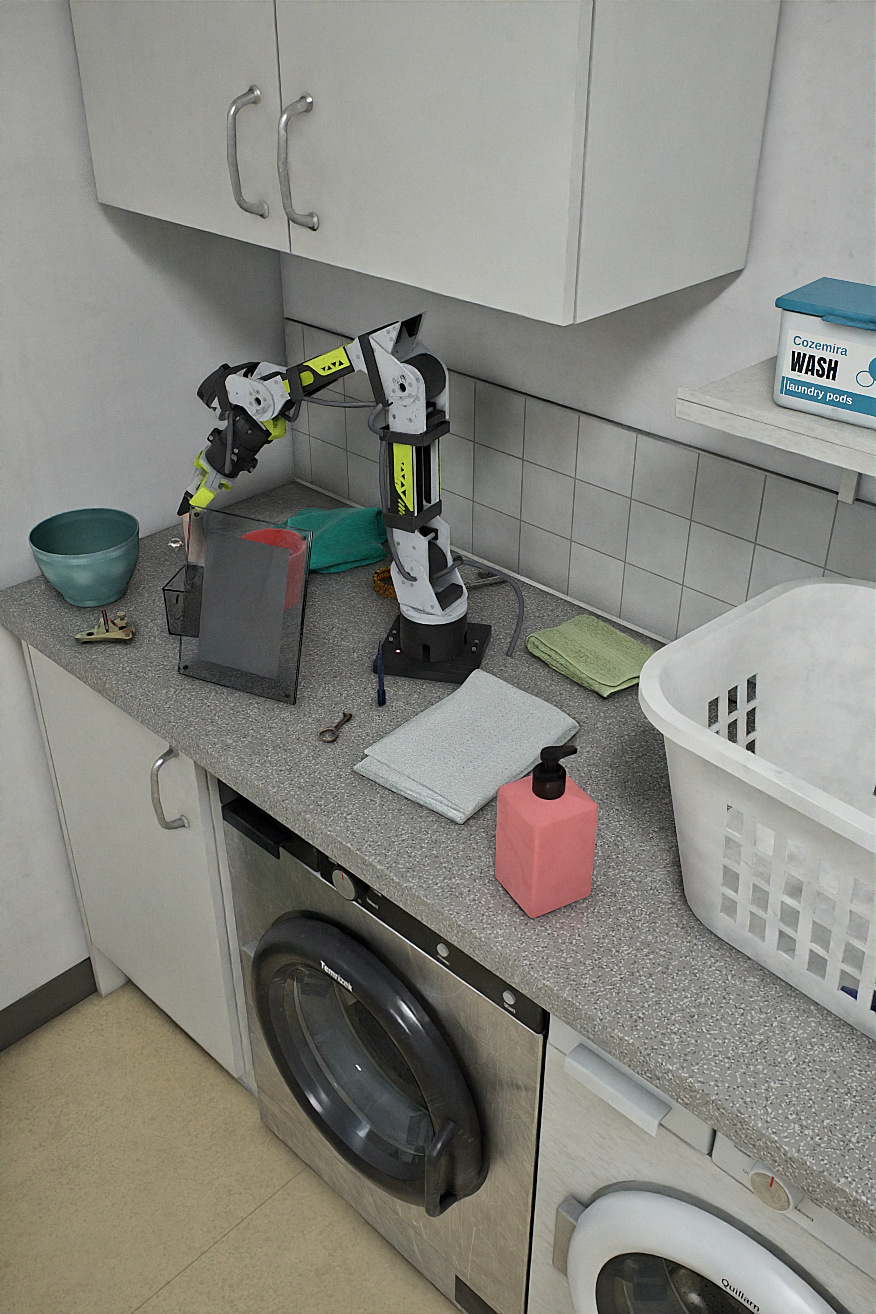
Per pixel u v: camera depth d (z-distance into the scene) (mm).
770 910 1137
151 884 1921
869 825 965
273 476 2184
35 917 2165
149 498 2001
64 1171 2010
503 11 1109
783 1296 1166
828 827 989
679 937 1229
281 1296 1831
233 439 1671
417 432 1496
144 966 2094
